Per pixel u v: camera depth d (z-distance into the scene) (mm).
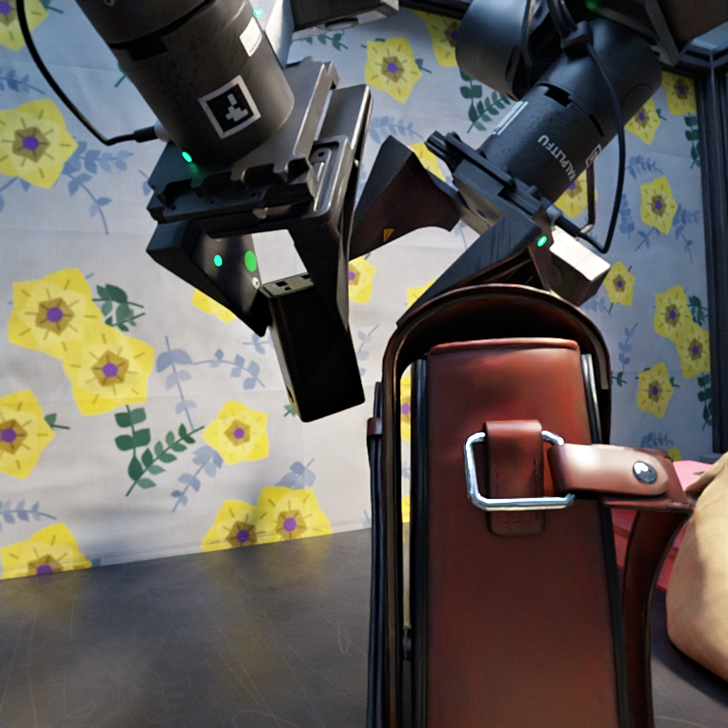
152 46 198
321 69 246
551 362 174
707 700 257
